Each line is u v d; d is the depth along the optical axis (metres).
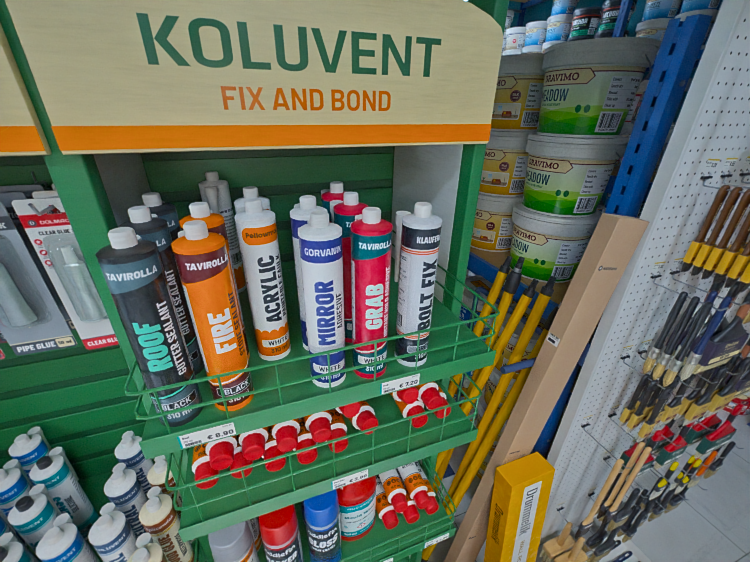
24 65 0.306
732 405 2.267
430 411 0.529
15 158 0.546
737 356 1.050
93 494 0.802
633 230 0.779
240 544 0.546
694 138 0.711
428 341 0.492
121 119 0.334
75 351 0.708
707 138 0.725
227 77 0.349
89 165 0.360
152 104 0.338
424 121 0.441
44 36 0.293
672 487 1.423
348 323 0.523
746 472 1.921
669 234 0.828
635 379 1.114
